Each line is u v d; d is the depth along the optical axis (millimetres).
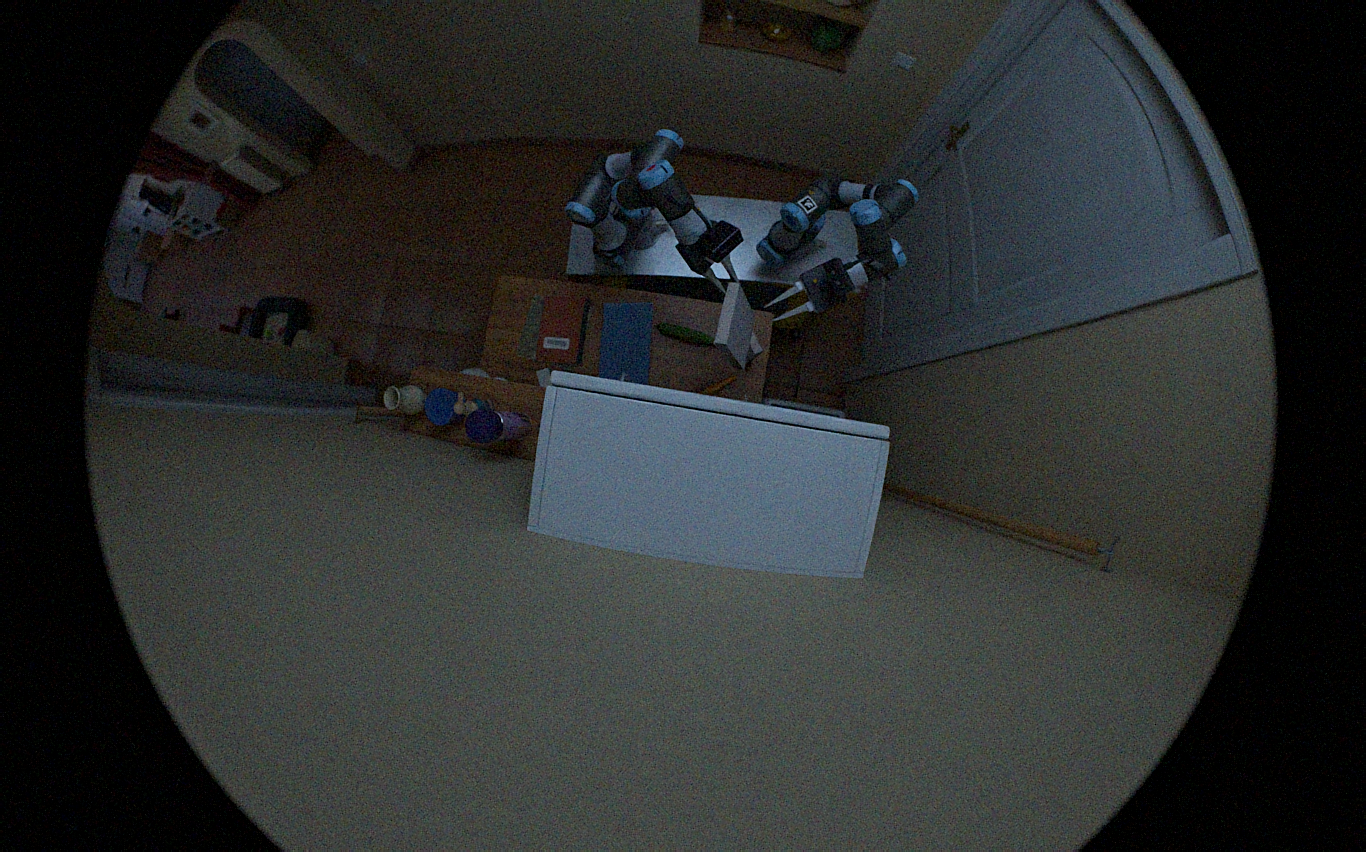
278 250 2151
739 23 1257
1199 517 198
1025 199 819
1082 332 574
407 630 175
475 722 126
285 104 1579
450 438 900
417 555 276
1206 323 206
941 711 158
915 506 1111
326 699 92
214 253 2165
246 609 107
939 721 149
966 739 126
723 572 400
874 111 1454
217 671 53
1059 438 631
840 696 188
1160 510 306
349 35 883
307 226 2157
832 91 1411
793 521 419
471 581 265
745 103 1640
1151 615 172
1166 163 230
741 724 162
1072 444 587
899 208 712
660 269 1301
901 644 252
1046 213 734
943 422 1140
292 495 280
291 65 765
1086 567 410
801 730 157
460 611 218
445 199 2154
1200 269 196
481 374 1091
